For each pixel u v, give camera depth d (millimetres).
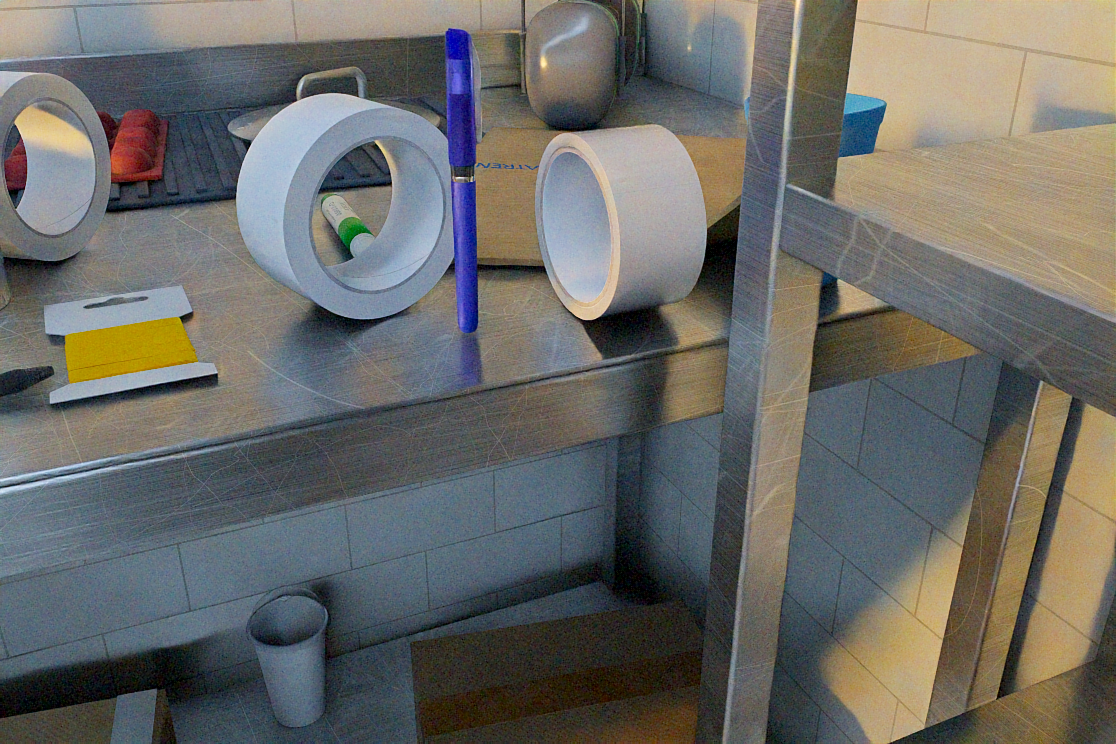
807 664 1105
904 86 823
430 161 515
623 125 947
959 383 826
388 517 1307
